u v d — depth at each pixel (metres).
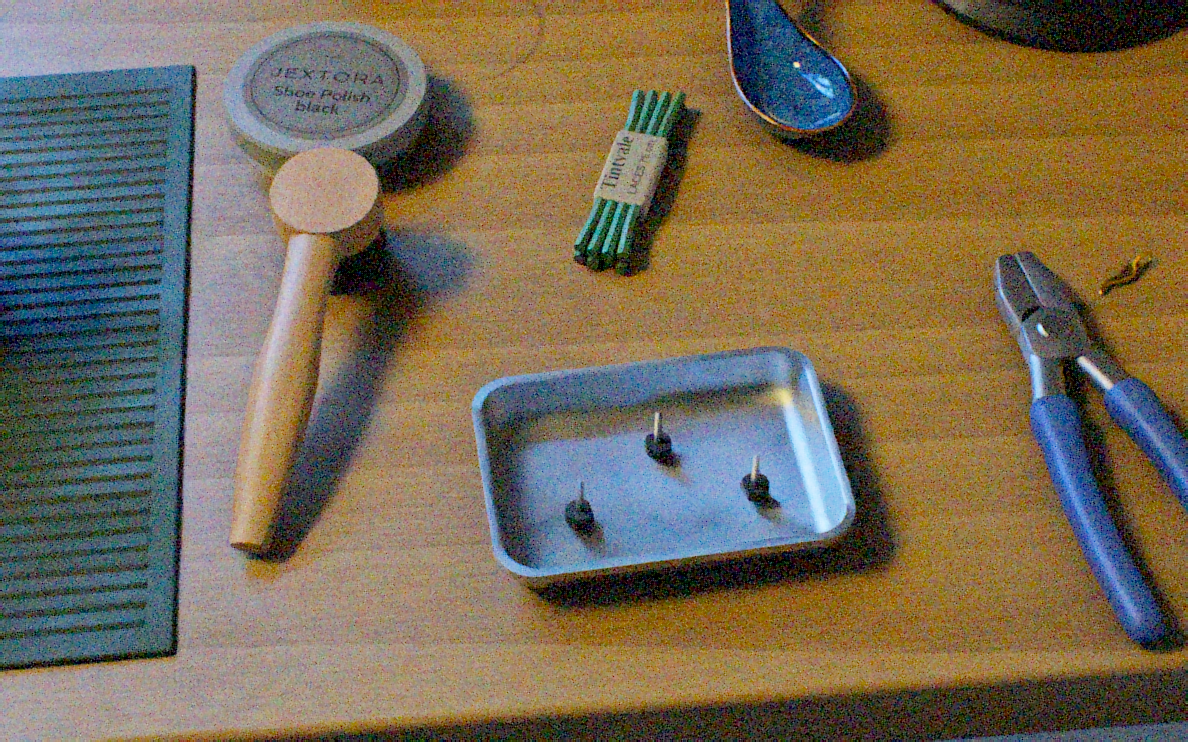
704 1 0.934
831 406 0.778
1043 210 0.846
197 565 0.730
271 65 0.868
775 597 0.721
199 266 0.826
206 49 0.913
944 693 0.702
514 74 0.902
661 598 0.720
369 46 0.876
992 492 0.751
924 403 0.779
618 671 0.701
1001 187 0.855
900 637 0.710
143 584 0.720
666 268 0.825
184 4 0.933
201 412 0.776
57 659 0.701
